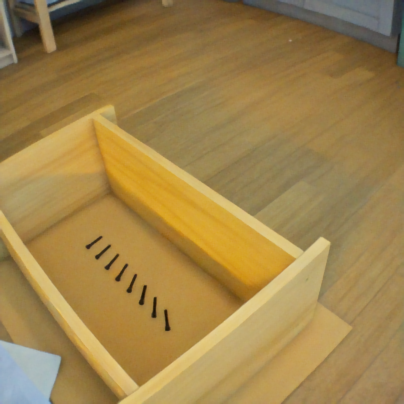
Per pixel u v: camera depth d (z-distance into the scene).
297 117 1.285
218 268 0.828
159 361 0.740
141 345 0.765
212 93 1.415
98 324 0.801
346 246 0.913
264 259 0.681
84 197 1.027
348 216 0.977
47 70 1.688
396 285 0.826
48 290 0.594
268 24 1.886
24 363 0.737
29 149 0.857
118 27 1.988
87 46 1.837
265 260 0.680
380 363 0.706
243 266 0.747
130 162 0.887
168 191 0.819
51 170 0.919
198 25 1.913
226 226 0.719
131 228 0.982
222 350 0.547
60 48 1.864
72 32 2.017
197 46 1.721
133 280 0.868
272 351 0.706
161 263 0.904
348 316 0.787
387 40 1.631
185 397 0.549
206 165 1.140
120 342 0.771
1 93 1.583
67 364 0.737
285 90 1.409
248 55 1.628
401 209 0.981
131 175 0.918
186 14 2.050
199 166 1.138
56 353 0.754
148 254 0.924
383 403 0.648
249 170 1.115
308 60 1.580
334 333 0.756
